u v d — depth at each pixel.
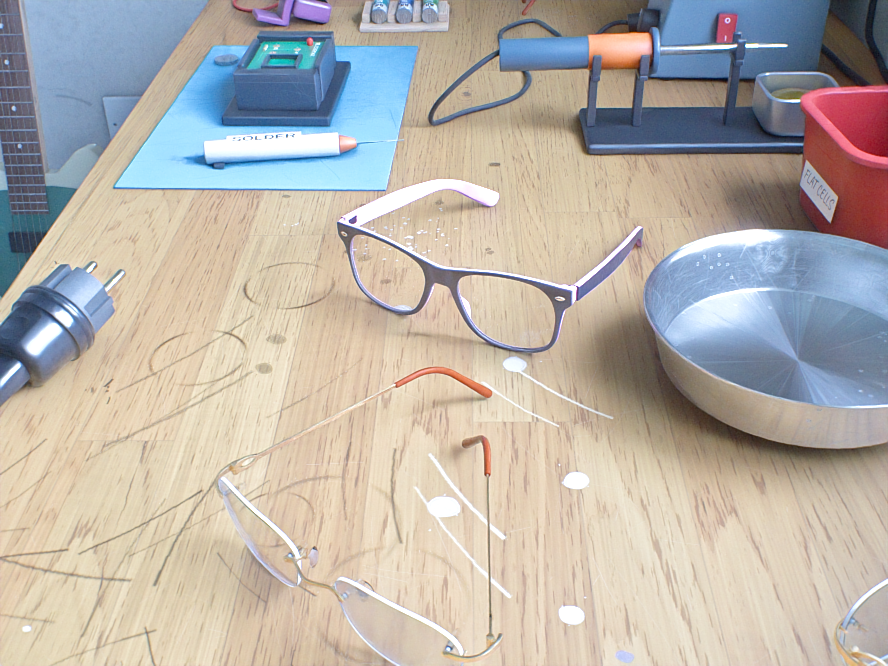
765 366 0.498
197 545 0.423
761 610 0.391
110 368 0.526
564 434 0.478
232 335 0.547
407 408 0.495
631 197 0.673
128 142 0.757
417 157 0.728
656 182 0.690
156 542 0.425
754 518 0.431
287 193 0.685
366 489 0.449
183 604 0.398
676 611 0.391
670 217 0.650
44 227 1.483
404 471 0.458
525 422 0.485
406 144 0.747
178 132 0.766
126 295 0.583
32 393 0.509
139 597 0.401
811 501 0.439
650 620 0.388
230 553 0.419
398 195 0.596
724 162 0.714
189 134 0.762
